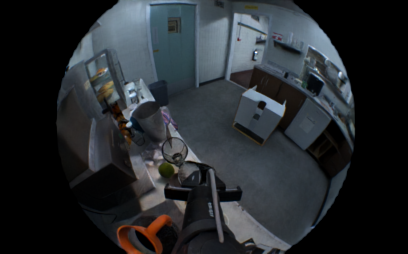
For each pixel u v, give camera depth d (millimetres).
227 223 267
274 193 1011
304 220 565
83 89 229
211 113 2000
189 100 2271
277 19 1044
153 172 445
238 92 2609
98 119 356
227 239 62
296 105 1296
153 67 1676
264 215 831
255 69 1624
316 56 2041
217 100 2305
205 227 72
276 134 1690
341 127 624
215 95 2446
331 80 1875
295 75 1474
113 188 210
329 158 907
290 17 779
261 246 136
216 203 85
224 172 1250
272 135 1673
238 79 3223
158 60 1703
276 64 1698
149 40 1291
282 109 1158
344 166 488
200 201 126
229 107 2150
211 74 2722
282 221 707
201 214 100
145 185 371
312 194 831
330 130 996
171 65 1944
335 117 755
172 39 1576
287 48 1318
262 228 265
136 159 450
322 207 508
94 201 158
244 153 1439
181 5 1109
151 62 1589
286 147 1494
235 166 1306
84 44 331
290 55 1353
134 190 346
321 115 938
